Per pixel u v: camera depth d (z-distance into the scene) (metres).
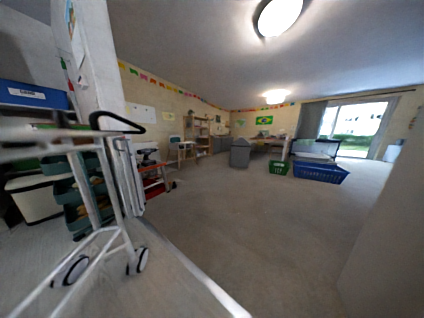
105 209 0.783
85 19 0.542
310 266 0.556
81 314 0.407
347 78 2.016
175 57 1.473
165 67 1.695
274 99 2.705
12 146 0.988
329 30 1.085
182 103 2.517
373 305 0.323
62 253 0.614
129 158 0.718
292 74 1.885
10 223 0.818
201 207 1.002
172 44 1.259
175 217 0.881
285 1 0.808
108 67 0.635
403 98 2.406
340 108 2.993
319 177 1.563
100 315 0.405
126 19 0.985
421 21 0.997
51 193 0.849
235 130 4.763
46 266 0.554
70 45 0.790
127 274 0.495
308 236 0.720
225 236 0.718
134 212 0.838
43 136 0.203
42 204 0.821
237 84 2.269
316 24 1.026
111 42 0.631
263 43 1.242
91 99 0.778
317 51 1.361
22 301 0.307
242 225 0.805
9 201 0.876
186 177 1.692
